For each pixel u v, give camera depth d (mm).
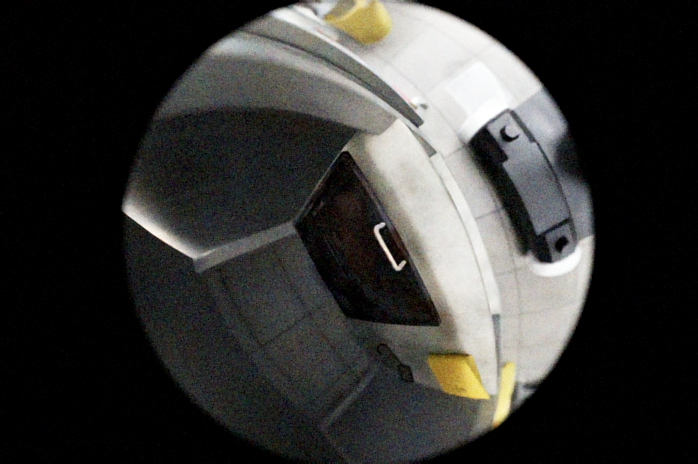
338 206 268
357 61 98
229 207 226
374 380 422
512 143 213
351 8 242
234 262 361
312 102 83
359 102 103
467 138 332
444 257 171
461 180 496
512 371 391
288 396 281
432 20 207
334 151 263
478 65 239
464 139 352
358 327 409
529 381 321
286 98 69
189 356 78
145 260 71
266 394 190
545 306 315
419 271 204
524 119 179
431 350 235
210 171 131
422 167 154
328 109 97
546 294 314
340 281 358
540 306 335
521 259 394
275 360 321
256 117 112
